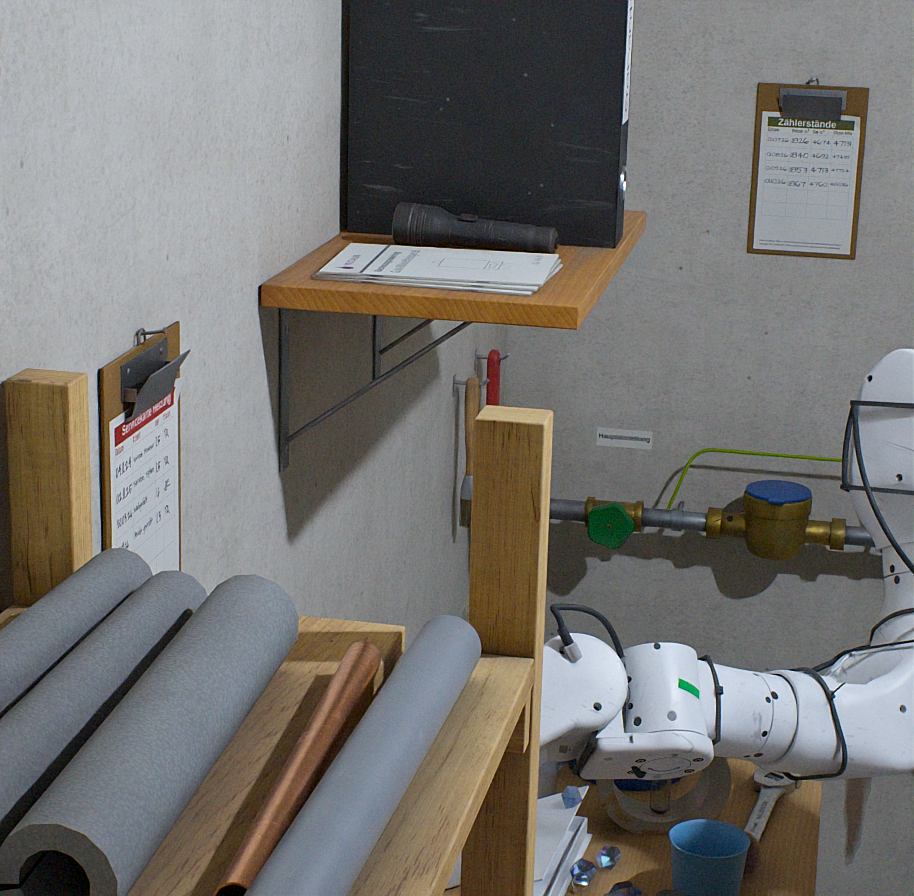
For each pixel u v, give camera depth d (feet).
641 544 10.568
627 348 10.297
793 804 7.441
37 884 2.938
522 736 4.008
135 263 4.895
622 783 7.515
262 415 6.089
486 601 4.009
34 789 3.172
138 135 4.843
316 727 3.489
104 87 4.600
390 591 8.110
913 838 10.698
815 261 9.978
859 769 5.608
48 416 4.099
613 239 6.632
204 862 3.153
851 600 10.413
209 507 5.641
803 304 10.048
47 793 2.987
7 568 4.276
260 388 6.044
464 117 6.615
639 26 9.845
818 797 7.504
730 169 9.942
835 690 5.561
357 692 3.683
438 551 9.053
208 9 5.281
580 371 10.382
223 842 3.220
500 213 6.680
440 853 3.204
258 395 6.029
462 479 9.499
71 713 3.367
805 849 7.098
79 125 4.471
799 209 9.909
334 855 2.952
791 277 10.024
